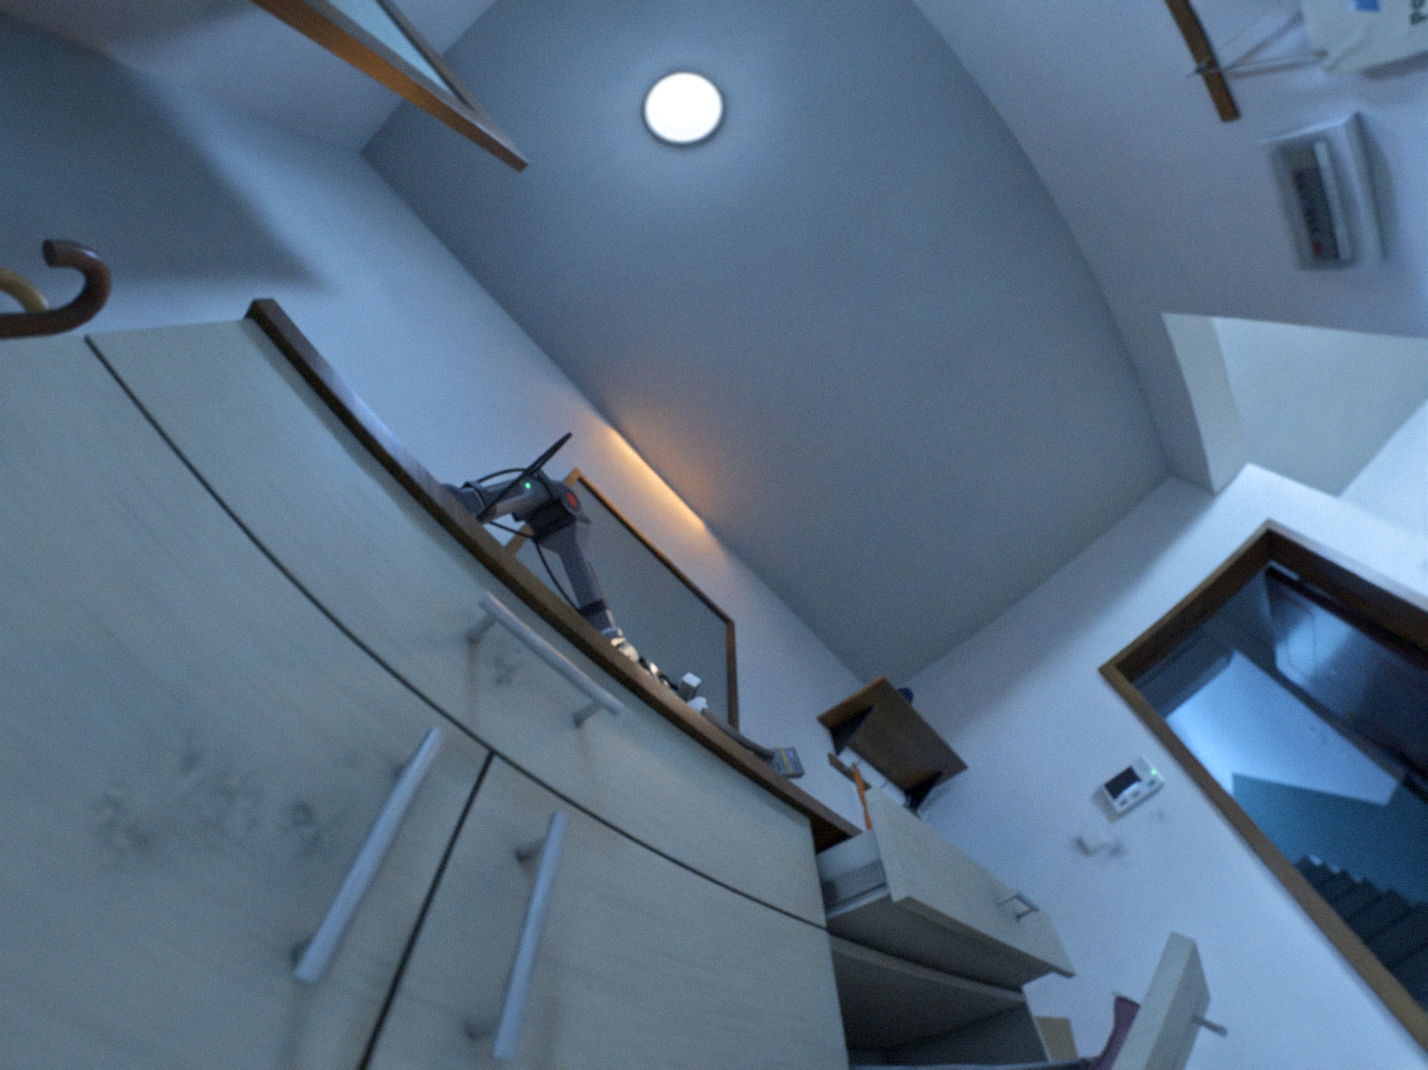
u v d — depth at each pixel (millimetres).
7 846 63
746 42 1414
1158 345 1704
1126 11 774
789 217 1714
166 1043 67
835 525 2244
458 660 291
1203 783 1200
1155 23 739
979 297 1850
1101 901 1188
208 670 151
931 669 2587
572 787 299
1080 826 1439
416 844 189
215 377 224
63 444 126
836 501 2197
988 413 2055
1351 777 1611
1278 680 2071
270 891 122
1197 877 1022
